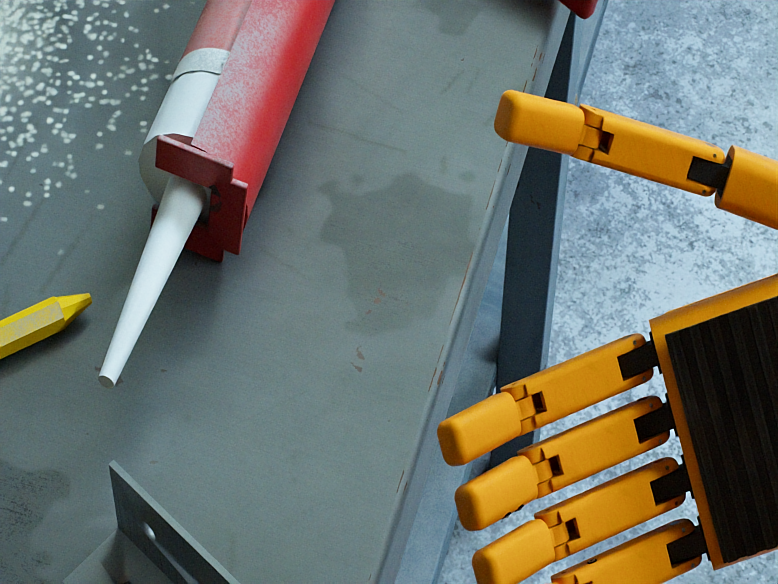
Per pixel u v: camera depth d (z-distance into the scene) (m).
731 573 1.818
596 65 2.182
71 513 0.771
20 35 0.918
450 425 0.649
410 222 0.856
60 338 0.819
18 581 0.754
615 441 0.678
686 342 0.669
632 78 2.171
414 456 0.789
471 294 0.843
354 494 0.777
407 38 0.919
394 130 0.887
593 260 2.025
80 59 0.910
